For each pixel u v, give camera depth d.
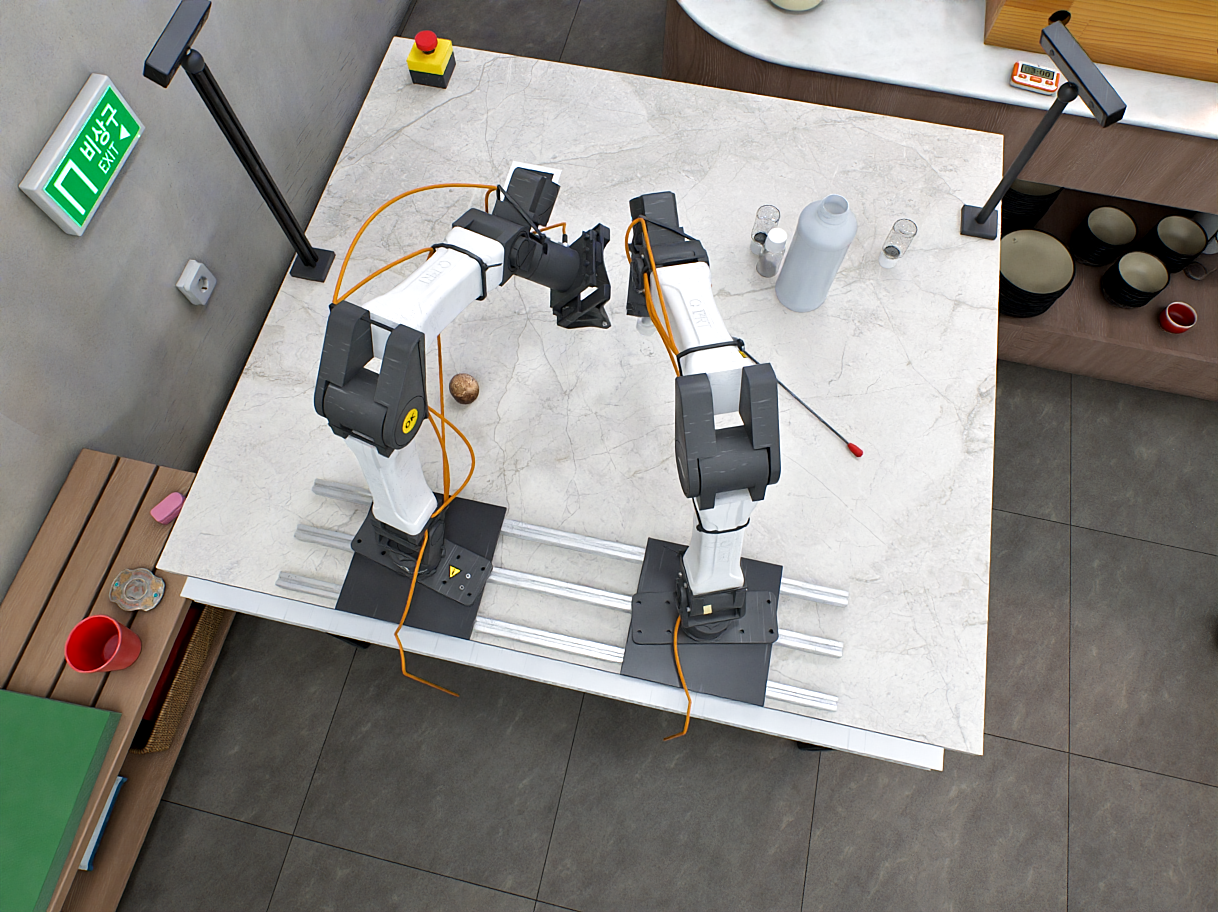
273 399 1.206
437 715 1.895
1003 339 2.173
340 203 1.350
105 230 1.649
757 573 1.074
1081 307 2.122
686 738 1.874
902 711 1.030
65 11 1.441
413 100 1.440
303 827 1.801
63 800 1.385
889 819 1.805
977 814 1.809
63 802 1.384
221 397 2.193
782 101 1.437
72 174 1.491
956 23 1.532
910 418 1.192
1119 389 2.228
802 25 1.529
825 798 1.823
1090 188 1.626
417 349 0.706
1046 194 2.012
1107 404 2.210
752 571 1.075
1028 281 2.018
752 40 1.514
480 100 1.439
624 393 1.209
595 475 1.157
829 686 1.042
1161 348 2.073
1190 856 1.773
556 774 1.844
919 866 1.768
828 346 1.240
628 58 2.722
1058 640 1.960
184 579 1.578
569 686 1.066
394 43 1.495
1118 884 1.753
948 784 1.833
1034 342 2.153
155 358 1.889
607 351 1.237
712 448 0.703
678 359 0.726
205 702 1.907
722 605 0.929
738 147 1.395
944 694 1.038
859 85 1.526
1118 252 2.069
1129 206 2.253
